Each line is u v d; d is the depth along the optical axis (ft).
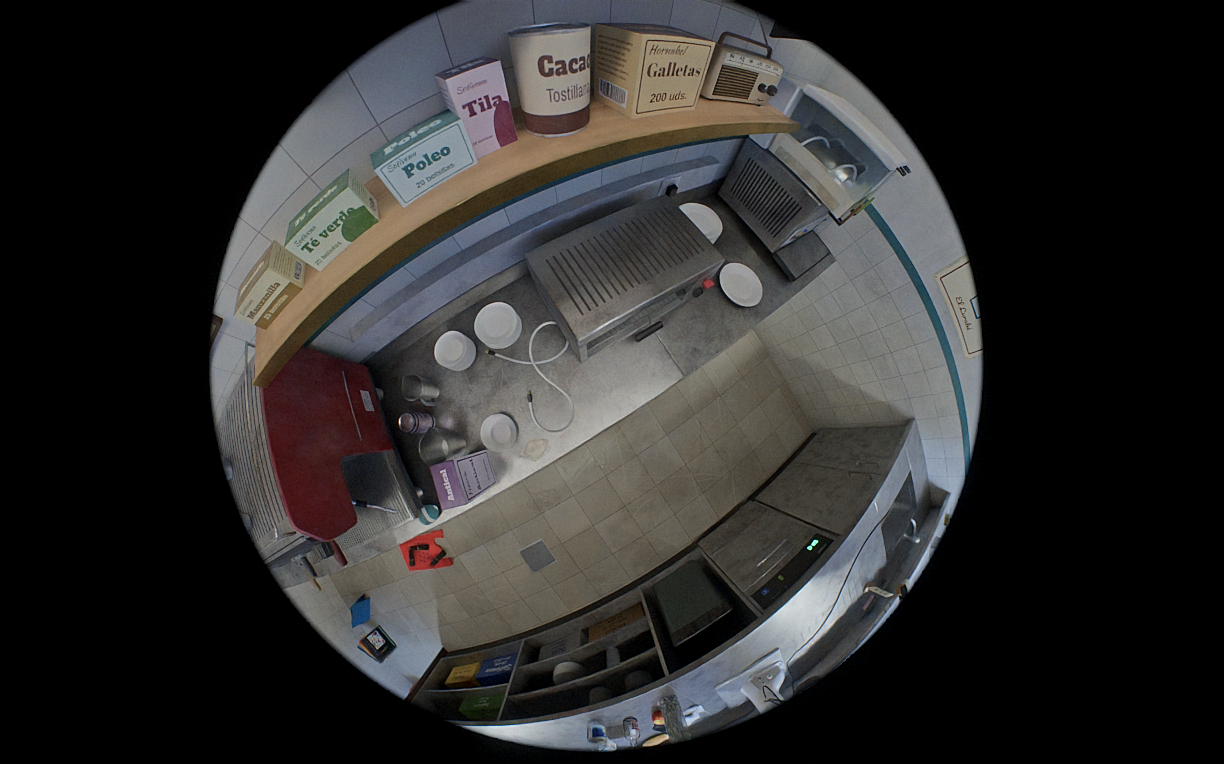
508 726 1.258
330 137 0.572
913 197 1.323
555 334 2.538
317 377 1.389
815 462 4.063
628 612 3.771
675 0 0.569
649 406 5.332
